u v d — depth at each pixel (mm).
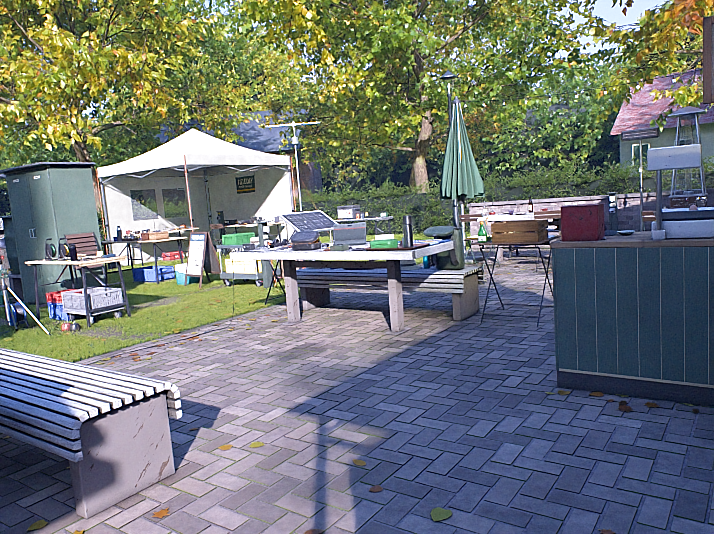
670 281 2923
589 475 2325
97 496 2305
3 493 2551
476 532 1995
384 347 4520
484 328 4883
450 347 4371
